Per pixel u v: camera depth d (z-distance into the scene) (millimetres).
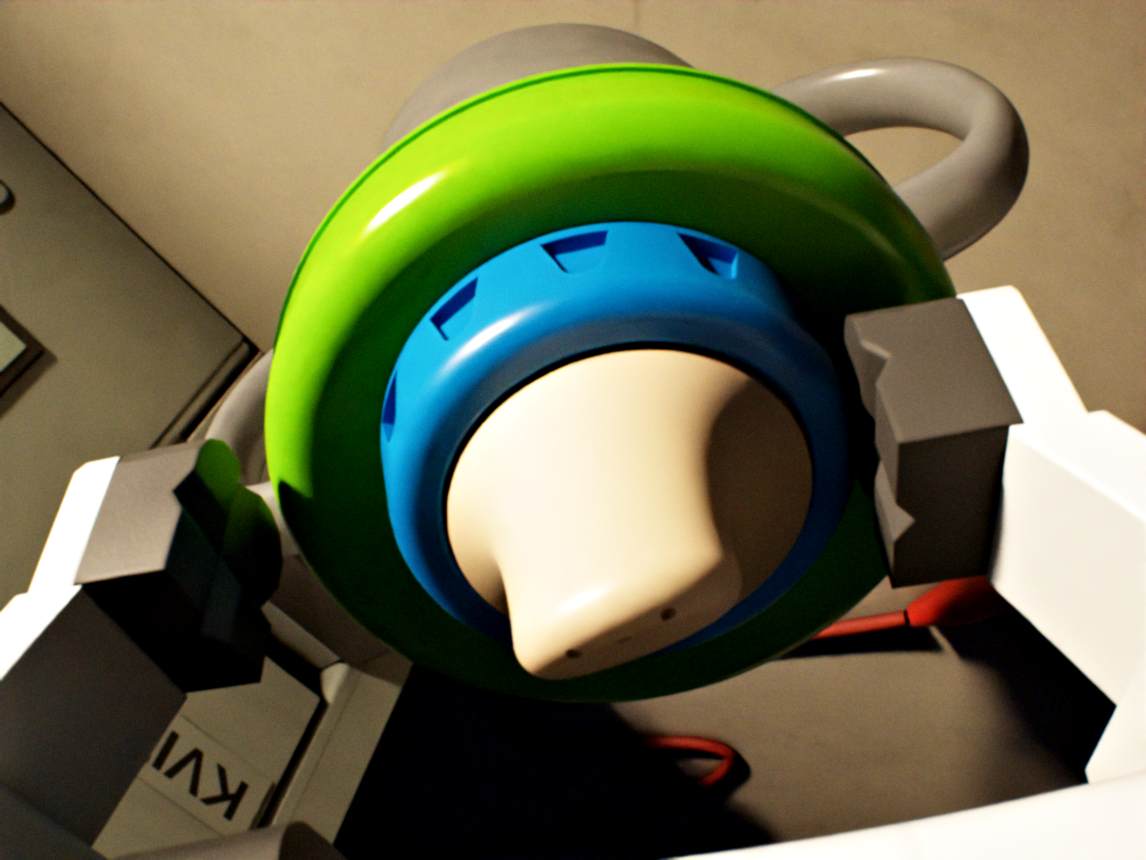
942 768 311
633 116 74
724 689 311
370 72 201
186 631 80
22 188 223
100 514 80
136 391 229
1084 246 183
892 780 323
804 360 75
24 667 71
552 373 73
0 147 222
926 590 259
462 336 74
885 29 167
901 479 68
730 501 68
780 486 79
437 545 82
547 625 57
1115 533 58
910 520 72
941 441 65
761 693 308
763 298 74
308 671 251
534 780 381
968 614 242
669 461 64
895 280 83
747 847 377
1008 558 72
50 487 202
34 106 226
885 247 81
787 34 173
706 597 56
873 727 305
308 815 217
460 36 190
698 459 65
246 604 87
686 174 75
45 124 229
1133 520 56
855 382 79
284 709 225
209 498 84
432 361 75
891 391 69
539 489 65
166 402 234
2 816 63
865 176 79
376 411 86
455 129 80
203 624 81
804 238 80
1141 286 184
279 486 92
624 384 70
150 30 204
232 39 202
